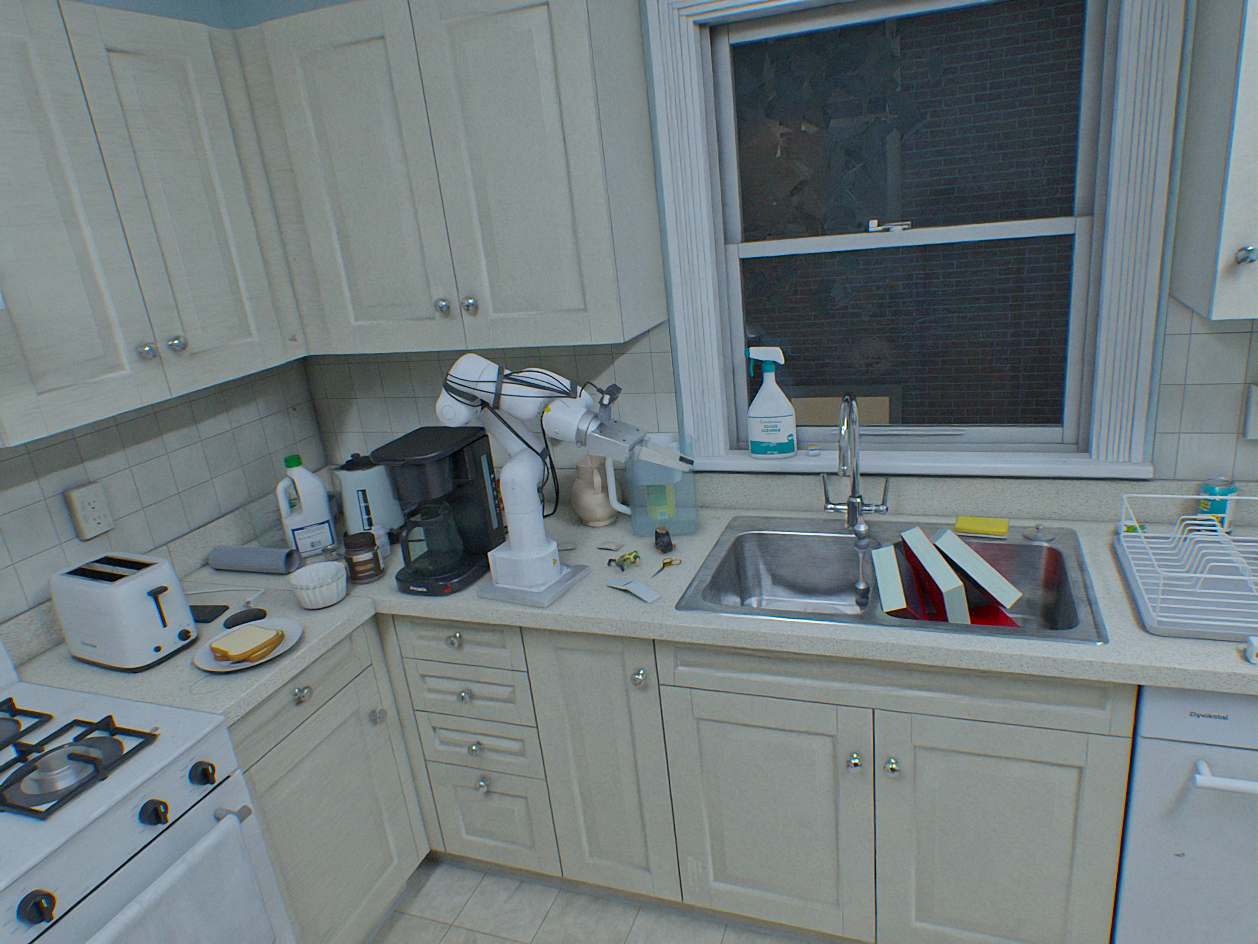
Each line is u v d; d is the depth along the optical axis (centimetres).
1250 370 171.6
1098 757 151.2
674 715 181.2
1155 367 178.1
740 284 209.2
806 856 182.1
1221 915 151.9
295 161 195.5
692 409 216.4
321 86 186.7
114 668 170.5
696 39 189.2
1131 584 158.0
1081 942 165.6
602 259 177.7
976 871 168.5
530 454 185.1
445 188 184.6
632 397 222.1
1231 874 148.6
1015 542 184.7
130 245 166.8
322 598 187.6
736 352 215.2
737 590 203.4
